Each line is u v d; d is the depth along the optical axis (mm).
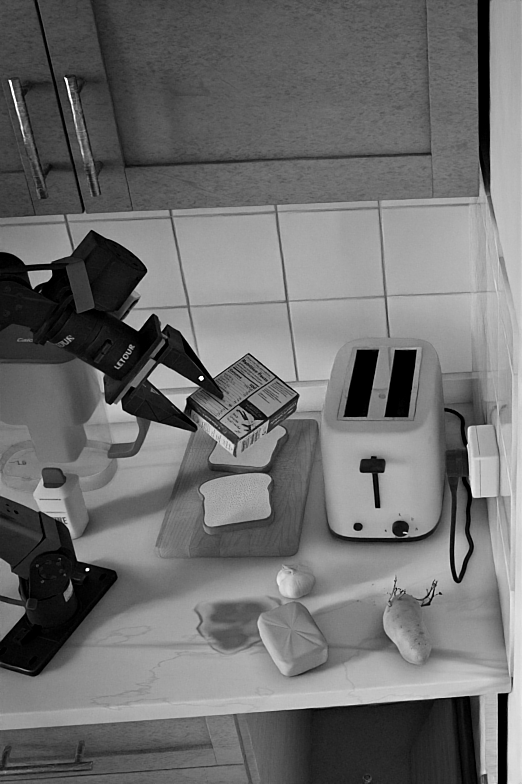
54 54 1141
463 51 1192
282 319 1717
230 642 1406
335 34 1172
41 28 1125
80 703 1323
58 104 1175
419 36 1184
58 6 1112
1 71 1144
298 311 1711
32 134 1150
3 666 1361
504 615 1389
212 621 1435
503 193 1138
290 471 1654
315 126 1232
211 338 1722
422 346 1624
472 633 1426
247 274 1662
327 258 1662
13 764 1414
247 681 1357
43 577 1345
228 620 1437
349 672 1371
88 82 1163
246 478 1619
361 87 1211
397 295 1717
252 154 1243
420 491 1505
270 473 1650
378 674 1369
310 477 1669
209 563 1522
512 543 1230
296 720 1979
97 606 1453
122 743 1423
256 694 1341
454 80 1210
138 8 1131
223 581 1494
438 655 1396
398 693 1363
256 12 1148
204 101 1200
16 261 1167
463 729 1929
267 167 1247
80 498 1551
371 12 1163
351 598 1473
